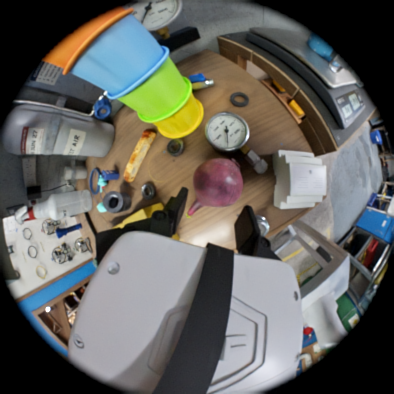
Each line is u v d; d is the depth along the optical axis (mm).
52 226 783
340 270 113
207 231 215
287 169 118
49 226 733
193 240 227
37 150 67
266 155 165
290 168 111
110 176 234
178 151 196
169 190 225
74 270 818
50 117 61
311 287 176
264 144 162
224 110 170
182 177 213
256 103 149
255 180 177
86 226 385
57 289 417
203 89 171
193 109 151
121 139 246
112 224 302
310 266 833
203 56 146
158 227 68
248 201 186
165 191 228
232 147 152
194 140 196
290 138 143
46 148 87
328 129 82
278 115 141
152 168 229
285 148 151
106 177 224
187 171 209
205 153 195
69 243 959
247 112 159
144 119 139
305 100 90
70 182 337
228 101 164
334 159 595
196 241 225
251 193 183
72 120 117
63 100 77
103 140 222
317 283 165
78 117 131
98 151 231
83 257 1070
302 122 138
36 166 122
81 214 389
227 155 185
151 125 216
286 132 144
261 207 181
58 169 228
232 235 203
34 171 110
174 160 213
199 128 190
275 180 166
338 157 558
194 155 201
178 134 197
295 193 113
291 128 138
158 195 234
